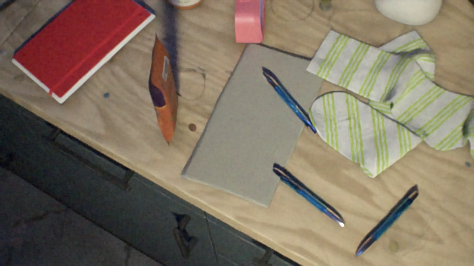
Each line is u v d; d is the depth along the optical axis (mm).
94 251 1911
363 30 1120
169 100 938
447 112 1042
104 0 1154
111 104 1080
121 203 1450
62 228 1946
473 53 1092
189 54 1115
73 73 1090
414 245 954
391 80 1056
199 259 1486
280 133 1040
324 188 1000
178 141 1046
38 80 1091
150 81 886
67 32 1128
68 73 1090
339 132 1036
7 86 1106
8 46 1143
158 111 950
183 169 1023
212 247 1322
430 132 1027
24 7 1179
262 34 1103
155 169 1027
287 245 965
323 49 1103
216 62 1105
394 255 949
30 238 1936
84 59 1100
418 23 1115
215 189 1008
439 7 1117
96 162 1270
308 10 1143
